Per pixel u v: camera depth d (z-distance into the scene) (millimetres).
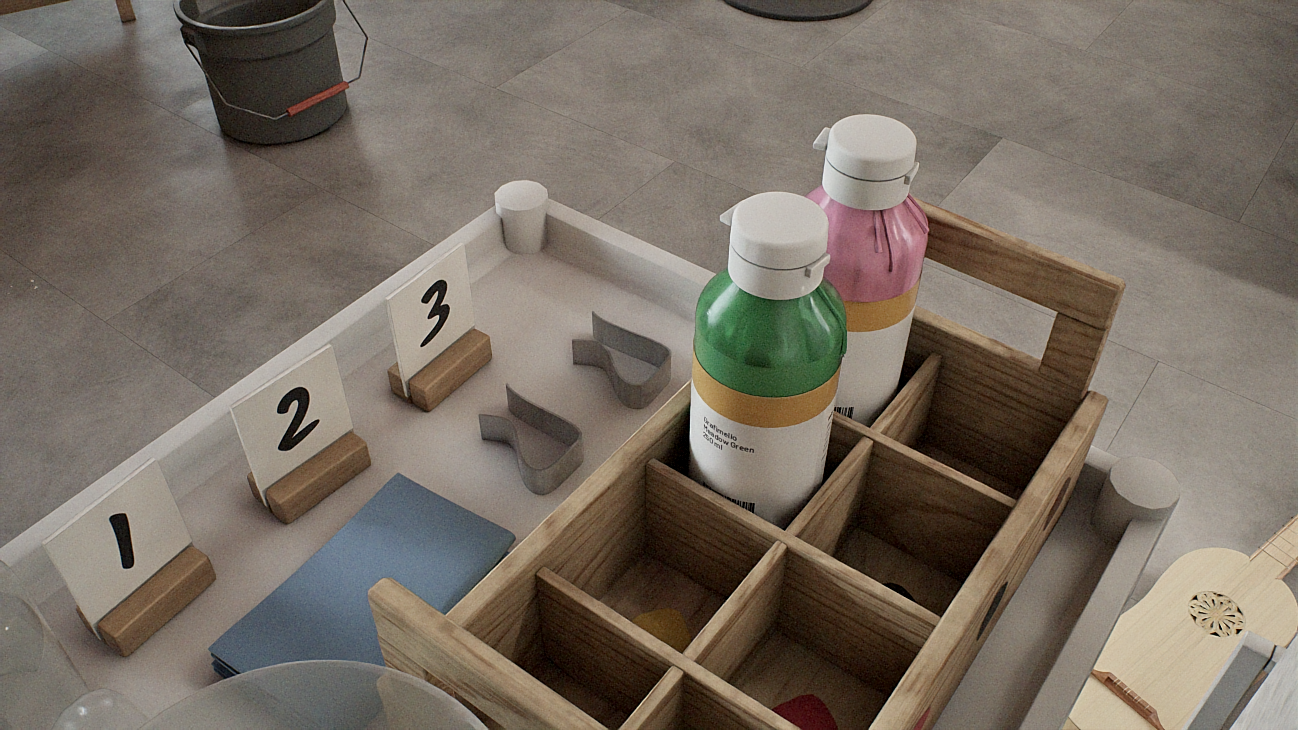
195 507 491
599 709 413
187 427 496
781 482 413
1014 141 2198
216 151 2151
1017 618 452
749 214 365
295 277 1867
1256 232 1985
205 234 1954
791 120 2246
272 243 1936
